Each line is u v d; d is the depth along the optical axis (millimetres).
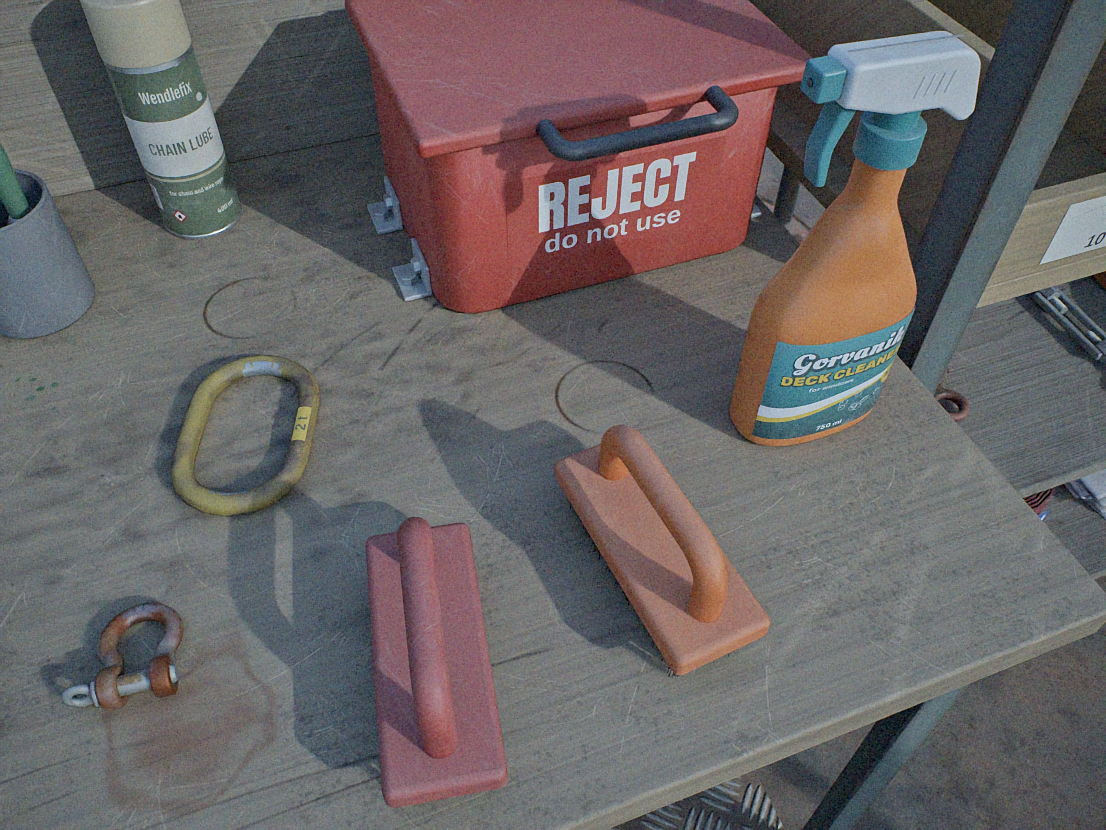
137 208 787
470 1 682
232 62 767
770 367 560
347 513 580
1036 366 1142
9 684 504
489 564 556
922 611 537
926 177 712
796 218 2182
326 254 748
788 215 1234
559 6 678
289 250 751
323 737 486
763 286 725
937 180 701
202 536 568
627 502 539
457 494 591
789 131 836
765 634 527
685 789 483
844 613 536
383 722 451
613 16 668
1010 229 643
